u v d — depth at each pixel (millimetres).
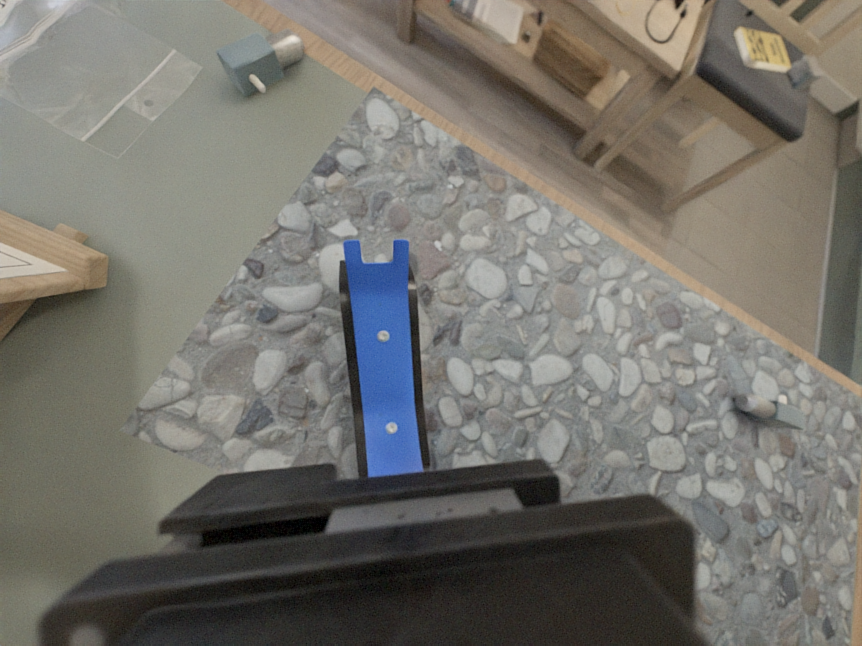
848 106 1799
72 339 176
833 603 277
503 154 1189
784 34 983
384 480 66
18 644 151
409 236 237
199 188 207
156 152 205
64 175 189
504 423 230
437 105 1152
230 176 214
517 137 1220
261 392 194
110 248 189
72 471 167
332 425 200
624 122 1388
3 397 165
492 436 226
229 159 216
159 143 206
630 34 853
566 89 1154
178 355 186
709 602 246
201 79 220
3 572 154
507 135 1210
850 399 331
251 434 188
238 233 209
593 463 242
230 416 187
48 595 156
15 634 151
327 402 202
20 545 157
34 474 163
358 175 235
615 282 279
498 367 236
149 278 191
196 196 206
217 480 71
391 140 247
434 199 248
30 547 158
